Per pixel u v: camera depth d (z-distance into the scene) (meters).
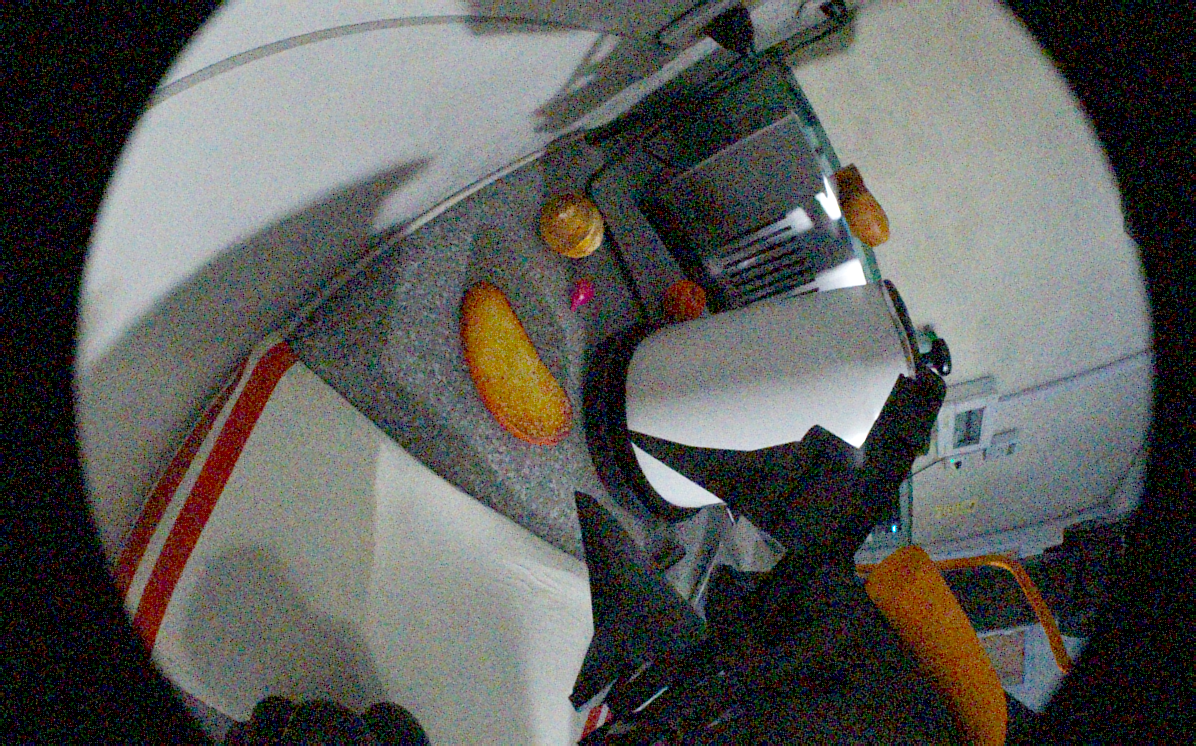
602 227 0.263
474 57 0.079
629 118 0.547
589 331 0.286
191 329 0.056
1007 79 0.305
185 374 0.063
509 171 0.254
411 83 0.069
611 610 0.099
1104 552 0.065
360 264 0.157
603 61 0.159
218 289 0.060
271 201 0.059
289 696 0.076
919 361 0.153
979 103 0.402
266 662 0.077
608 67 0.176
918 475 1.403
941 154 0.557
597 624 0.099
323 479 0.127
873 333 0.152
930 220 0.693
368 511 0.140
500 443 0.207
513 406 0.206
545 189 0.284
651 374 0.241
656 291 0.377
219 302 0.064
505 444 0.210
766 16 0.232
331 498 0.128
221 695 0.050
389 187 0.120
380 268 0.170
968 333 0.840
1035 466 0.987
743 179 0.358
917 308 0.889
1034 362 0.738
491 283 0.214
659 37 0.156
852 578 0.059
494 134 0.163
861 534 0.078
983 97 0.384
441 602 0.152
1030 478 1.046
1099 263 0.384
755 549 2.407
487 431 0.203
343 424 0.138
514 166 0.256
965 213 0.619
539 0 0.067
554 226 0.244
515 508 0.204
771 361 0.189
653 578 0.123
